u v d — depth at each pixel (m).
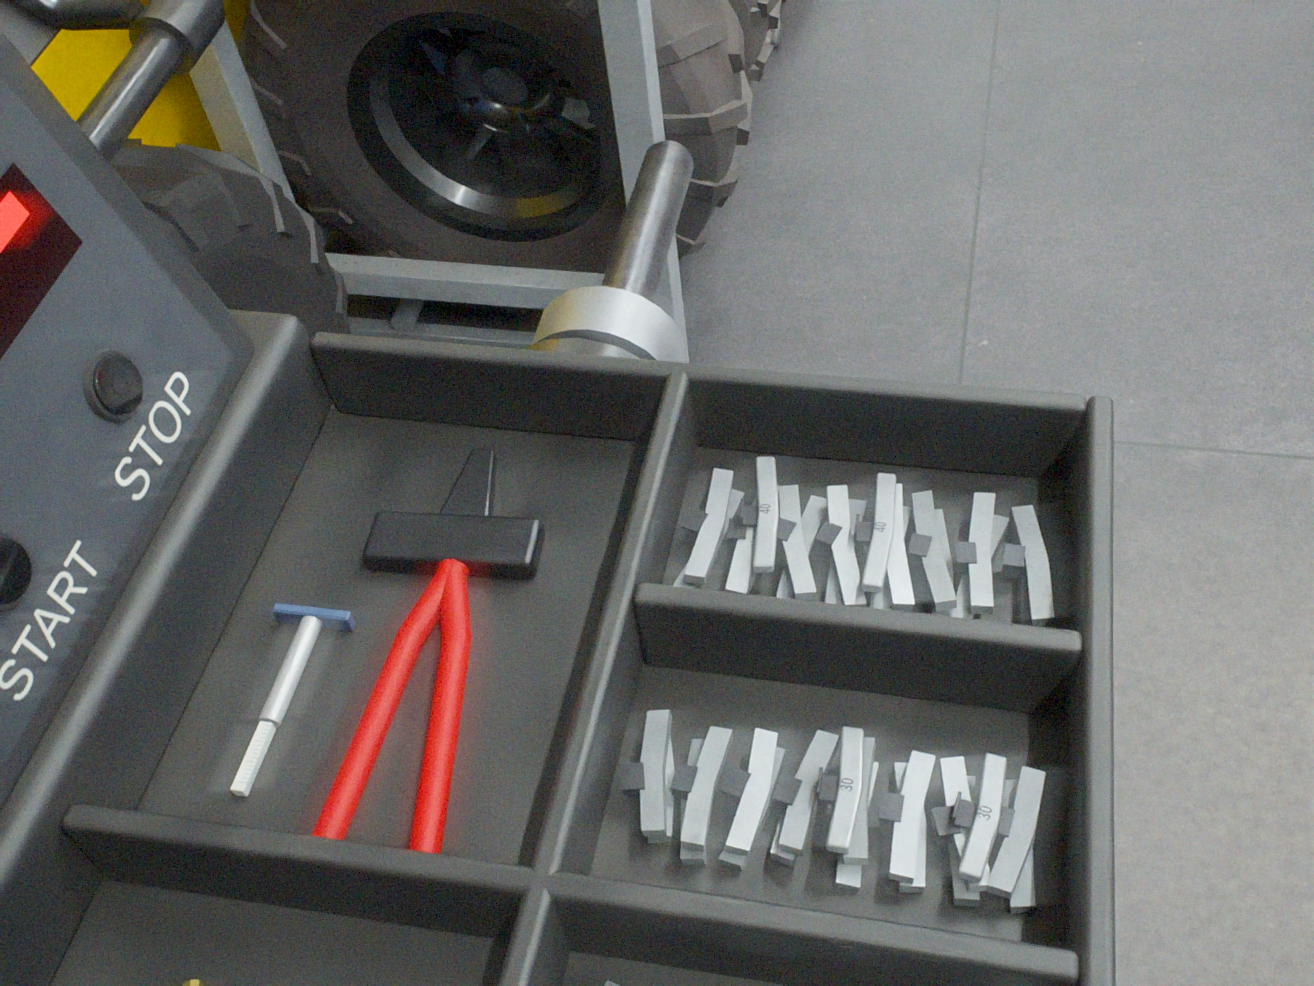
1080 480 0.652
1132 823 1.454
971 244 2.045
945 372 1.885
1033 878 0.557
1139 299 1.946
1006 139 2.195
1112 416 0.650
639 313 0.895
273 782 0.620
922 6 2.447
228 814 0.611
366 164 1.789
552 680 0.643
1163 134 2.172
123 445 0.608
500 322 2.014
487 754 0.621
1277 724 1.515
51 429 0.574
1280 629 1.590
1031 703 0.605
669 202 1.011
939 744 0.607
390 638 0.665
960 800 0.569
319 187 1.810
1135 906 1.399
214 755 0.631
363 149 1.771
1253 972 1.350
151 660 0.608
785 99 2.307
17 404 0.560
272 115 1.736
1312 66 2.249
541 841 0.533
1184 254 1.997
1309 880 1.404
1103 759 0.537
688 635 0.615
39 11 1.122
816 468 0.713
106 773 0.584
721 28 1.616
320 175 1.791
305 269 1.520
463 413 0.740
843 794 0.569
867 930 0.501
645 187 1.015
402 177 1.806
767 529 0.660
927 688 0.612
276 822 0.607
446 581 0.666
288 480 0.716
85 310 0.596
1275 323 1.896
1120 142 2.168
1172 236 2.023
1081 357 1.884
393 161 1.799
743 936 0.512
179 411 0.641
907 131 2.227
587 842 0.567
